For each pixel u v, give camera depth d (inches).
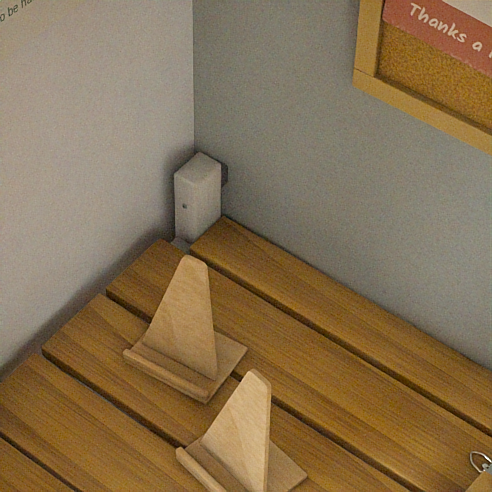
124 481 48.19
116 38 47.79
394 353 52.35
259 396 45.32
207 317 49.47
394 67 45.59
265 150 53.84
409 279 53.06
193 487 48.09
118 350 52.15
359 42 45.49
